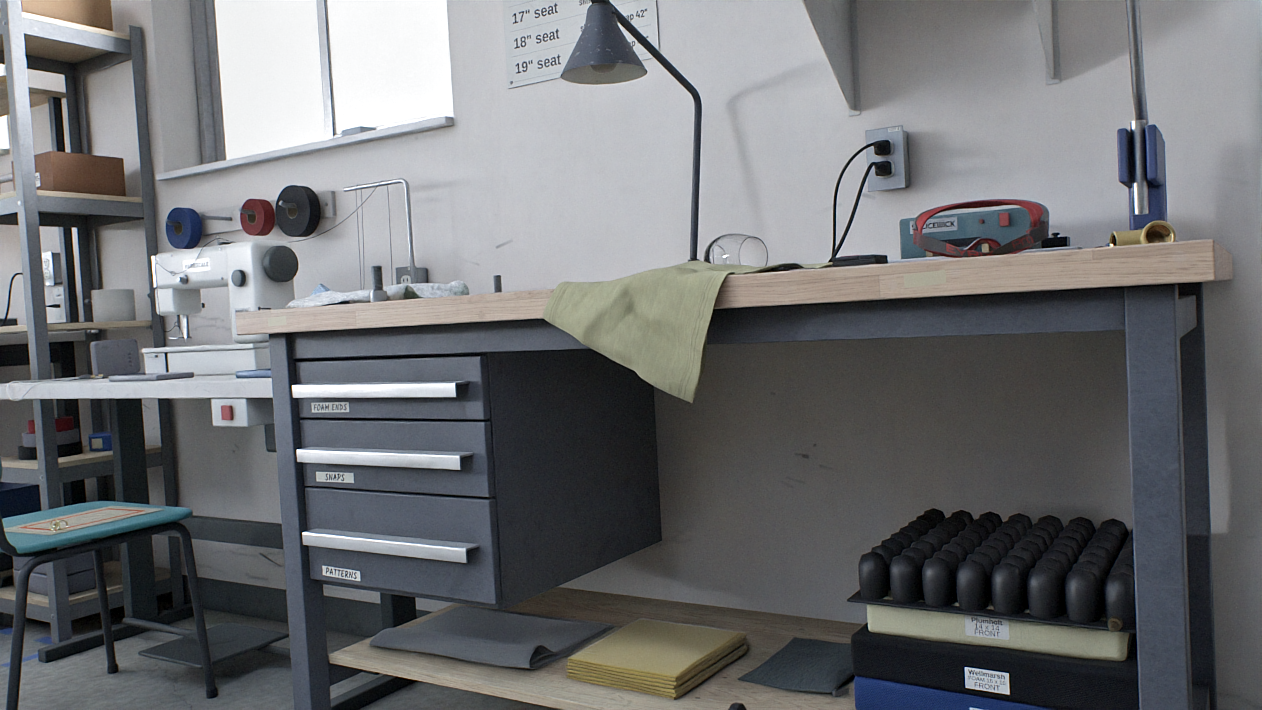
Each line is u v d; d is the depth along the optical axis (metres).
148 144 3.152
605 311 1.429
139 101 3.131
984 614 1.424
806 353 2.050
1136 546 1.141
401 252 2.634
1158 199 1.574
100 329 3.363
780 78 2.042
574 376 1.882
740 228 2.111
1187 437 1.609
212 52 3.252
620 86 2.245
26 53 3.197
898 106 1.919
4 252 3.688
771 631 1.944
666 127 2.190
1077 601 1.367
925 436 1.932
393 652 1.945
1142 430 1.130
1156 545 1.130
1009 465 1.853
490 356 1.678
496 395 1.689
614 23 1.772
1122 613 1.338
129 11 3.191
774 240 2.072
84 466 2.961
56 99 3.358
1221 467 1.674
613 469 1.987
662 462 2.250
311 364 1.879
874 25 1.933
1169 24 1.673
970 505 1.895
